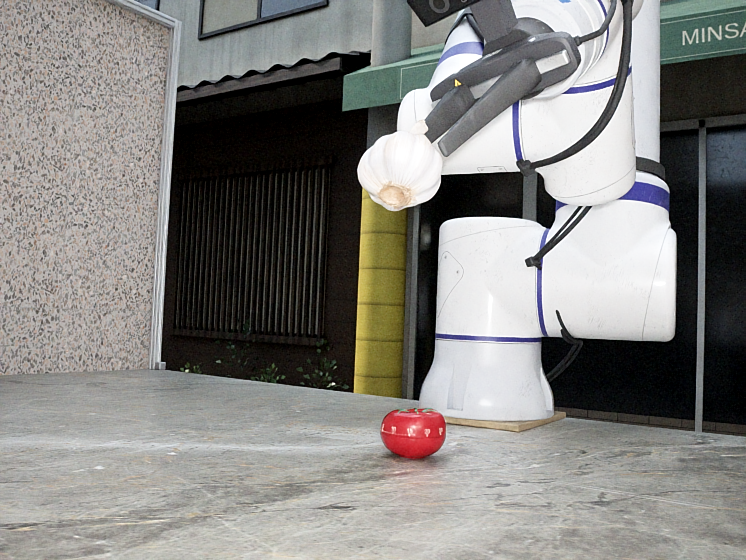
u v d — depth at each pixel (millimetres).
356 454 740
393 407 1133
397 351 4898
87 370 1500
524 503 564
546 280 949
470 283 993
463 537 470
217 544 435
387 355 4850
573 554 441
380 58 5007
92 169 1509
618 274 912
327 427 908
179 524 472
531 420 967
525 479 650
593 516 531
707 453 809
